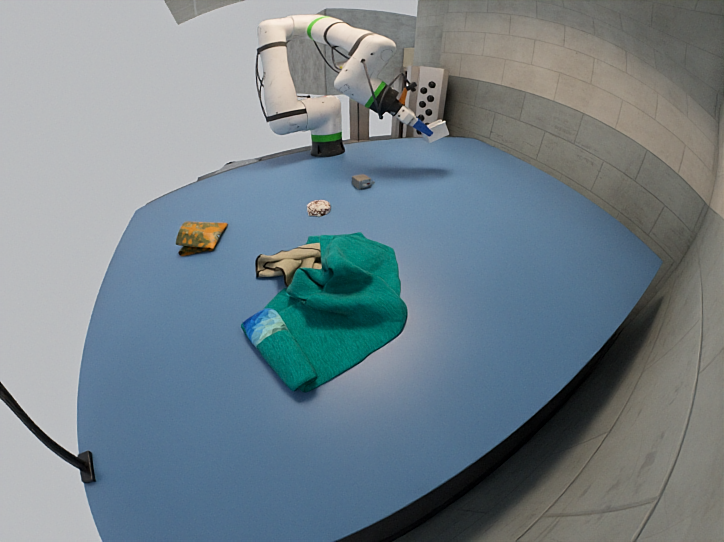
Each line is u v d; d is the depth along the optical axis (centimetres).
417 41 258.0
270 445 29.7
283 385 35.1
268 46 51.2
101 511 15.6
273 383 35.1
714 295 22.5
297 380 33.0
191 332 39.5
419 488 27.6
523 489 45.4
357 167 86.5
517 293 48.7
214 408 31.9
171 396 32.0
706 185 41.1
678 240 77.3
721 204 23.1
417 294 47.0
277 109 69.6
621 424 33.7
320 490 26.9
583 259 59.1
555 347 40.9
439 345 40.4
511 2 62.4
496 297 47.6
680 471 10.2
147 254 54.1
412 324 42.8
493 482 69.2
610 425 38.0
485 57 120.8
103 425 26.0
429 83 142.9
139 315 41.1
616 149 89.2
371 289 42.9
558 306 47.2
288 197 70.3
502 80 124.3
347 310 39.9
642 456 19.8
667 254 87.4
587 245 64.3
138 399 30.6
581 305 47.9
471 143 124.1
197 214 66.1
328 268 39.7
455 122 181.7
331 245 46.0
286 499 25.7
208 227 54.4
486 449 30.5
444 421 33.0
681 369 24.9
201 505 23.3
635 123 67.7
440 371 37.6
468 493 77.0
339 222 61.3
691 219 63.5
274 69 59.1
